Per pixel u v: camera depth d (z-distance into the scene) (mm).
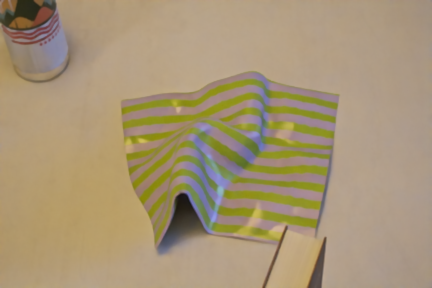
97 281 1063
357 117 1174
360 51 1234
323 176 1109
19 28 1144
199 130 1100
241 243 1081
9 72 1241
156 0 1302
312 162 1119
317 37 1251
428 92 1191
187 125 1141
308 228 1080
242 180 1124
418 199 1104
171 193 1037
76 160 1157
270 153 1146
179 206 1113
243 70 1225
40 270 1074
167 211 1051
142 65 1237
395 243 1072
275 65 1227
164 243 1086
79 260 1079
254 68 1226
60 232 1101
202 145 1104
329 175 1128
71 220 1109
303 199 1095
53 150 1167
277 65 1227
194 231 1093
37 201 1126
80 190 1132
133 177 1132
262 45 1247
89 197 1126
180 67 1232
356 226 1087
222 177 1120
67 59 1236
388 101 1186
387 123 1167
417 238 1075
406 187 1114
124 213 1111
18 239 1098
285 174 1122
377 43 1240
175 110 1187
